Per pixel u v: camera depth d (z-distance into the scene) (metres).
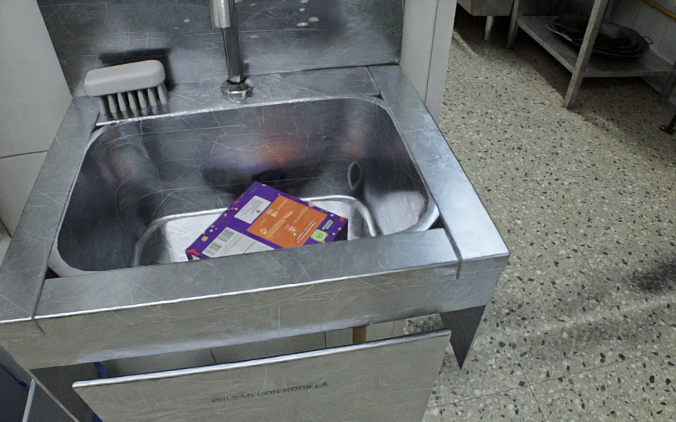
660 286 1.481
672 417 1.158
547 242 1.616
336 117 0.565
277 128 0.558
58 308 0.331
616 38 2.391
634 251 1.593
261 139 0.562
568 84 2.458
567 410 1.182
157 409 0.426
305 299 0.369
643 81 2.552
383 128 0.544
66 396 0.433
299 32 0.556
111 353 0.377
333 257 0.375
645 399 1.197
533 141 2.049
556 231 1.655
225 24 0.381
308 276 0.361
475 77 2.455
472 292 0.417
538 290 1.467
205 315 0.359
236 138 0.554
